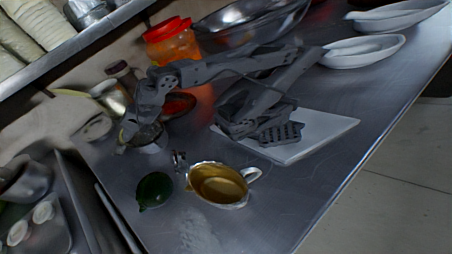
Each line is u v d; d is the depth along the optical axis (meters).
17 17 0.259
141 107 0.229
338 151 0.241
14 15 0.258
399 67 0.288
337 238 0.595
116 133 0.578
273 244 0.203
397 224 0.557
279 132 0.278
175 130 0.444
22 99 0.603
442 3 0.304
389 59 0.308
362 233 0.578
